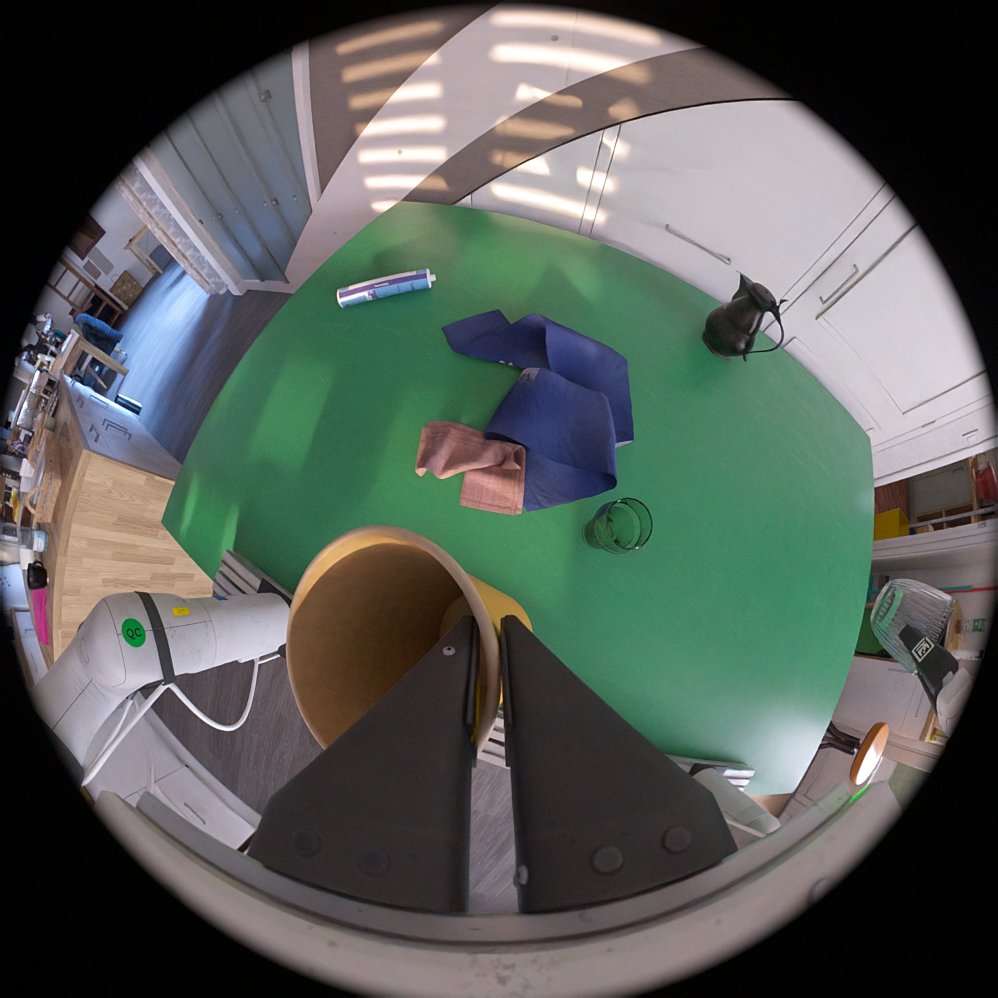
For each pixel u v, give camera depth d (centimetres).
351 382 53.9
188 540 47.2
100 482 44.9
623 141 35.7
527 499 49.9
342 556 10.8
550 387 50.5
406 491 50.2
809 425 56.0
